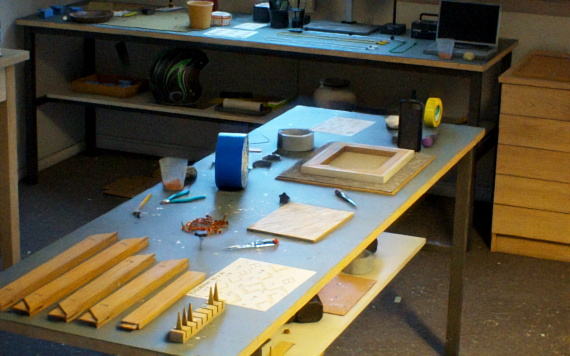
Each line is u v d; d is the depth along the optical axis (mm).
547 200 5304
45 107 6438
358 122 4250
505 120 5290
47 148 6505
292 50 5508
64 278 2799
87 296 2705
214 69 6524
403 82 6160
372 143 4005
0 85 4690
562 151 5241
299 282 2863
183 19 6038
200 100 6154
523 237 5417
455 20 5518
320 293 3824
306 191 3512
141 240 3044
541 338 4605
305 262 2986
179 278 2832
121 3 6466
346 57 5463
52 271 2835
